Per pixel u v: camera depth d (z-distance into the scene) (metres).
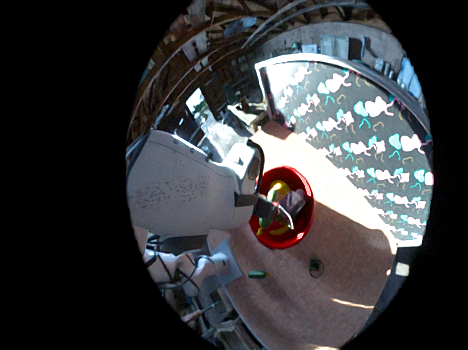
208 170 0.067
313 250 0.384
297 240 0.334
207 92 2.582
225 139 2.488
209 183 0.064
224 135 2.651
